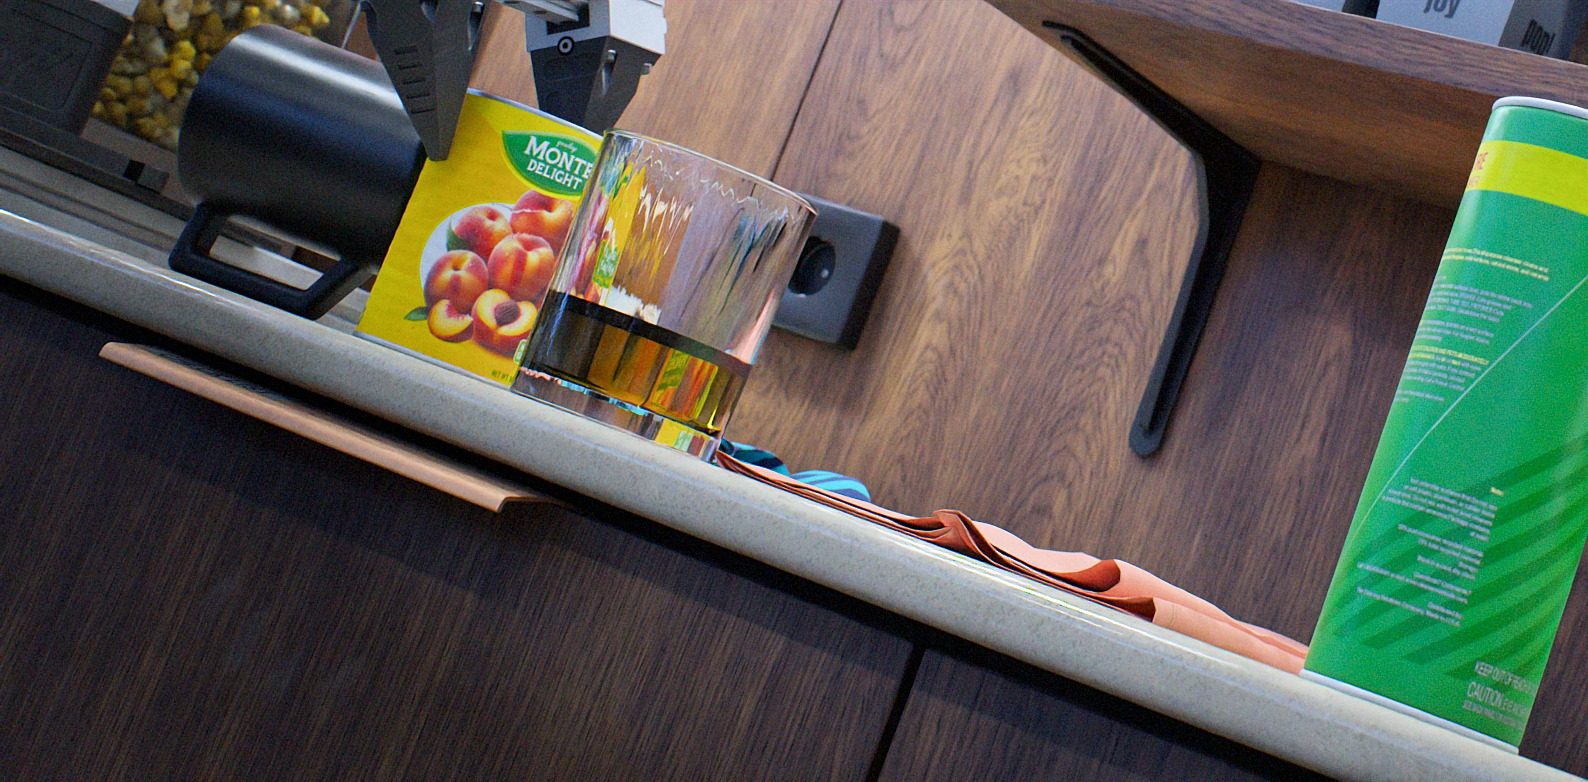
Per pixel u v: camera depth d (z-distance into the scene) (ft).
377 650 3.212
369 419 3.428
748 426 6.137
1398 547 2.772
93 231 4.736
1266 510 5.533
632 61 4.056
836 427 6.037
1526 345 2.795
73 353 3.586
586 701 3.064
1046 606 2.780
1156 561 5.599
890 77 6.294
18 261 3.580
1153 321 5.789
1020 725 2.827
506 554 3.179
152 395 3.501
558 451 3.104
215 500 3.396
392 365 3.255
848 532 2.909
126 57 6.318
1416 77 4.627
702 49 6.558
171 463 3.448
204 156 3.911
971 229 6.061
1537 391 2.786
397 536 3.256
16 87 4.784
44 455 3.546
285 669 3.261
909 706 2.889
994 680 2.857
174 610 3.365
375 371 3.258
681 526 3.008
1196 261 5.722
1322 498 5.490
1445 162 5.175
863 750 2.895
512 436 3.139
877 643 2.931
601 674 3.067
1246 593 5.491
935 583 2.840
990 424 5.873
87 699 3.376
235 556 3.352
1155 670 2.702
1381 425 5.489
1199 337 5.724
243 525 3.363
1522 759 2.537
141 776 3.299
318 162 3.868
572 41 4.008
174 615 3.362
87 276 3.517
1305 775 2.754
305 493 3.339
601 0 4.006
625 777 3.009
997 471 5.827
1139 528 5.640
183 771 3.274
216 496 3.398
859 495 4.470
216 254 4.968
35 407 3.582
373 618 3.230
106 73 4.893
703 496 2.999
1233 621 3.749
